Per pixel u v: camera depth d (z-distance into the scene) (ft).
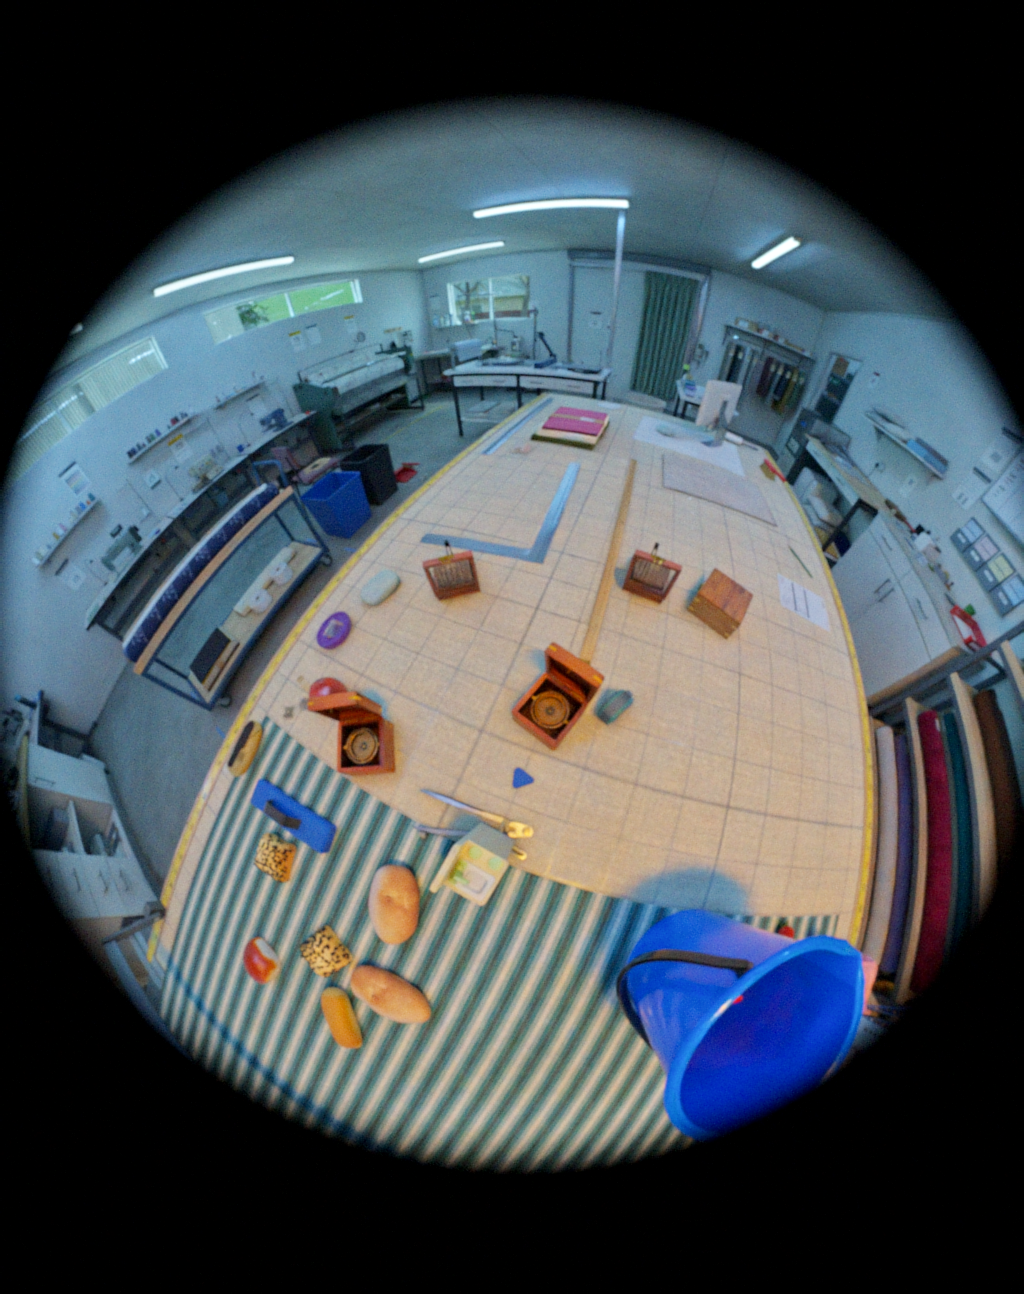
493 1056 0.624
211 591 6.701
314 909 1.070
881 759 3.029
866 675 4.013
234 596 6.474
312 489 6.588
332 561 6.888
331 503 6.202
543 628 2.115
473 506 2.942
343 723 1.583
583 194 2.642
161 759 3.768
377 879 1.149
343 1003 0.697
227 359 5.083
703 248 4.416
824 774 1.383
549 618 2.159
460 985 0.905
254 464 4.585
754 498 3.175
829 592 2.301
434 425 11.910
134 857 2.099
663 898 1.153
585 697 1.640
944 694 2.388
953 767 1.601
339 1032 0.550
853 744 1.450
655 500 3.005
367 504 7.451
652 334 10.077
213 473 6.280
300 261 3.832
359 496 7.022
